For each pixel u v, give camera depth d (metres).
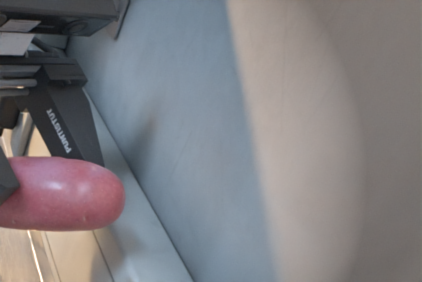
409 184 0.284
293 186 0.356
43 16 0.402
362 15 0.326
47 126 0.457
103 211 0.394
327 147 0.335
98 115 0.632
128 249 0.441
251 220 0.387
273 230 0.366
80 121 0.455
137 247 0.446
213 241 0.421
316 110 0.347
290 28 0.379
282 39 0.384
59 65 0.464
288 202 0.358
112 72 0.629
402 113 0.293
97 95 0.658
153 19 0.558
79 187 0.394
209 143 0.444
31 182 0.401
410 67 0.293
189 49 0.490
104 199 0.393
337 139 0.329
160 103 0.522
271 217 0.370
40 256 0.718
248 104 0.407
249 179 0.395
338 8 0.343
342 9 0.340
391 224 0.290
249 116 0.404
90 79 0.684
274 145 0.377
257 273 0.374
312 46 0.358
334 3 0.346
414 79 0.290
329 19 0.348
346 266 0.311
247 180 0.396
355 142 0.318
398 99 0.297
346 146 0.323
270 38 0.396
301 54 0.366
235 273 0.394
